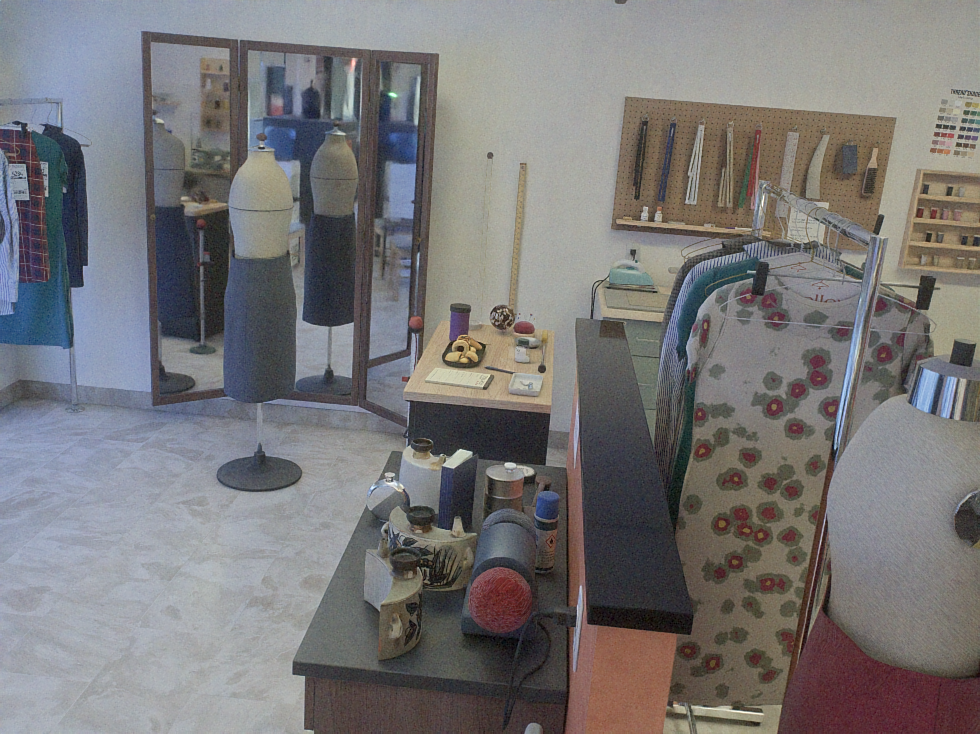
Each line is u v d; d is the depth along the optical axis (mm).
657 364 4196
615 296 4332
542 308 4782
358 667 1661
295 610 3319
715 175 4516
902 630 1296
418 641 1750
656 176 4537
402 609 1681
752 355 1911
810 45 4348
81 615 3193
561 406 4918
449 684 1655
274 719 2761
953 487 1208
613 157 4551
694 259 2240
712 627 2088
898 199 4508
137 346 4999
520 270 4736
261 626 3210
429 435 3010
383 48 4489
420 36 4462
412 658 1698
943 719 1286
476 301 4797
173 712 2758
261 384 4045
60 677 2872
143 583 3414
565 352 4837
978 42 4292
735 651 2115
